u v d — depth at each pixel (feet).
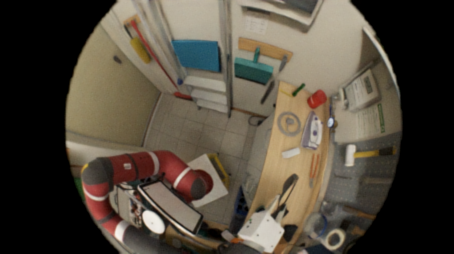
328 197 1.500
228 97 3.538
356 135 1.323
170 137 5.166
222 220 4.372
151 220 0.681
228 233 0.841
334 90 2.075
